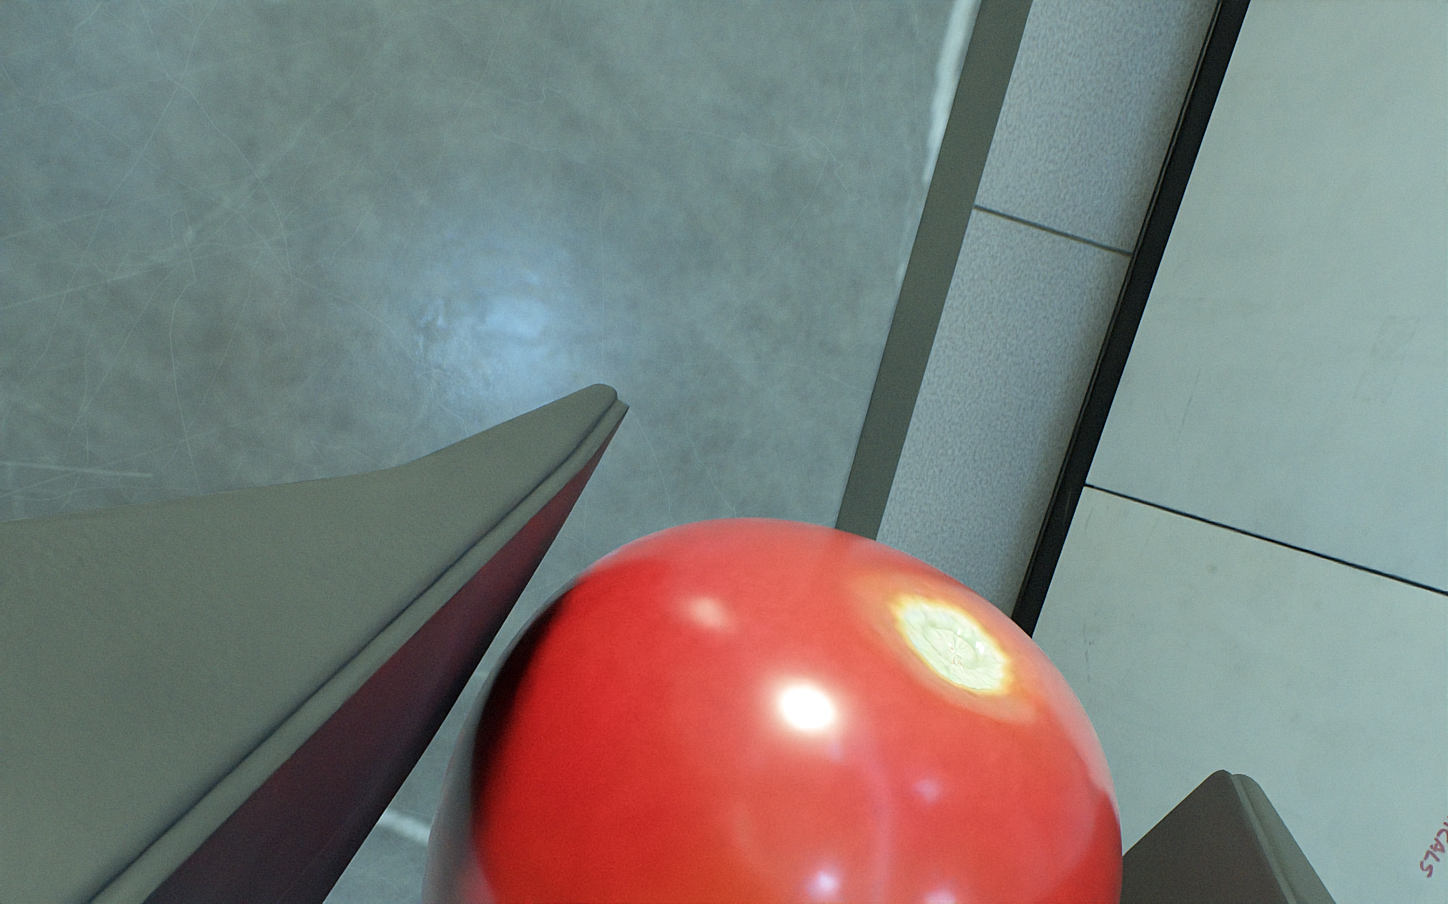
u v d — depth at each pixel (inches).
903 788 2.41
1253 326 45.91
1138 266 54.10
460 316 6.75
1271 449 44.99
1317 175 43.91
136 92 5.70
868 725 2.44
